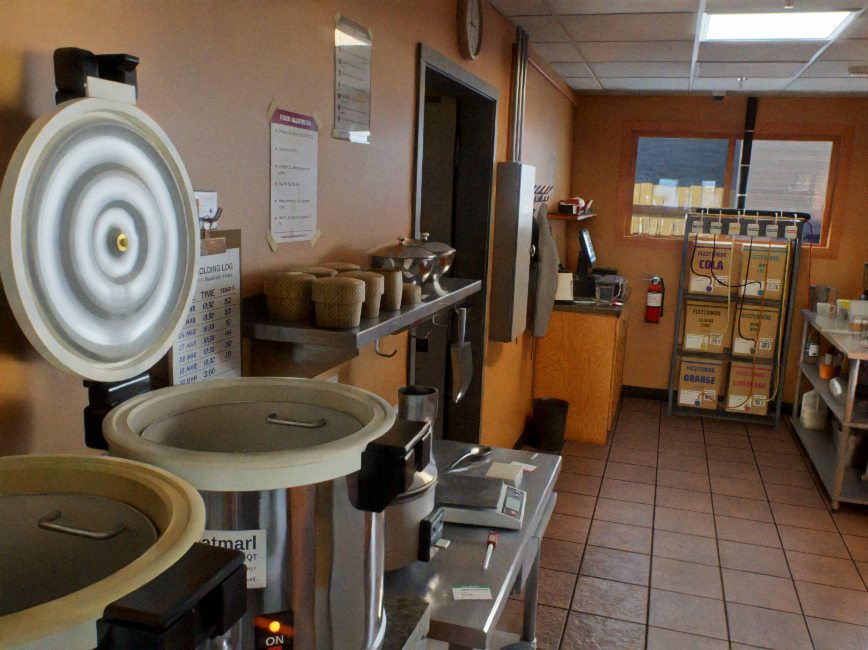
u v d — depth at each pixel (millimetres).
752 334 5655
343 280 1445
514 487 2030
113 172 983
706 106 5772
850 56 3958
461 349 2211
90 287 953
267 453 849
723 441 5255
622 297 5402
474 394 3626
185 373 1285
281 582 865
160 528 726
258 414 1134
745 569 3450
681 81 5061
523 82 3722
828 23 3250
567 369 5058
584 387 5045
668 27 3459
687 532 3805
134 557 752
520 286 3777
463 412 3657
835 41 3607
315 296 1443
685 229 5919
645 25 3439
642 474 4570
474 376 3611
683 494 4289
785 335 5443
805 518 4033
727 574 3398
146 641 533
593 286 5440
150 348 1091
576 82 5305
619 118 5965
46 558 788
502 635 2445
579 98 6027
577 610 3053
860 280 5665
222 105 1390
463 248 3524
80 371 941
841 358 5305
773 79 4816
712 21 3303
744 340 5679
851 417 4010
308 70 1694
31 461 801
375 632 1003
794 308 5827
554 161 5191
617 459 4809
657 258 6056
